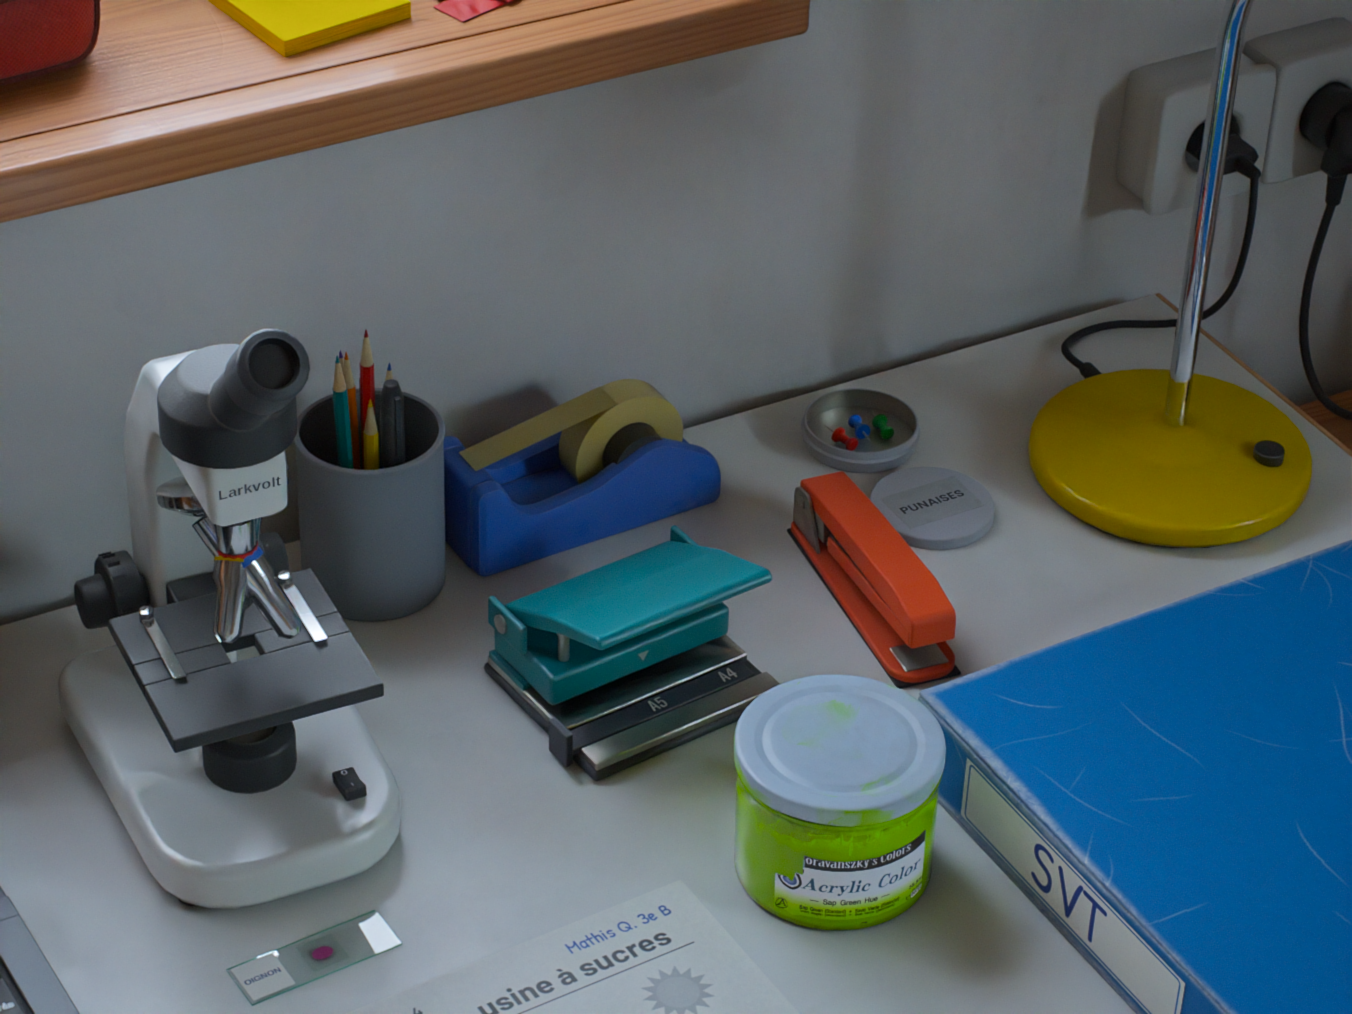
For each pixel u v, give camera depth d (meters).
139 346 1.620
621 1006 1.435
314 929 1.472
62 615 1.654
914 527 1.724
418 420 1.659
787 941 1.475
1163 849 1.455
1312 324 2.054
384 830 1.492
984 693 1.541
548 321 1.742
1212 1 1.856
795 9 1.669
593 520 1.706
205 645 1.479
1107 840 1.459
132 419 1.488
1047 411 1.796
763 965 1.461
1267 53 1.875
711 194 1.750
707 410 1.835
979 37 1.783
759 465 1.779
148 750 1.524
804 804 1.436
